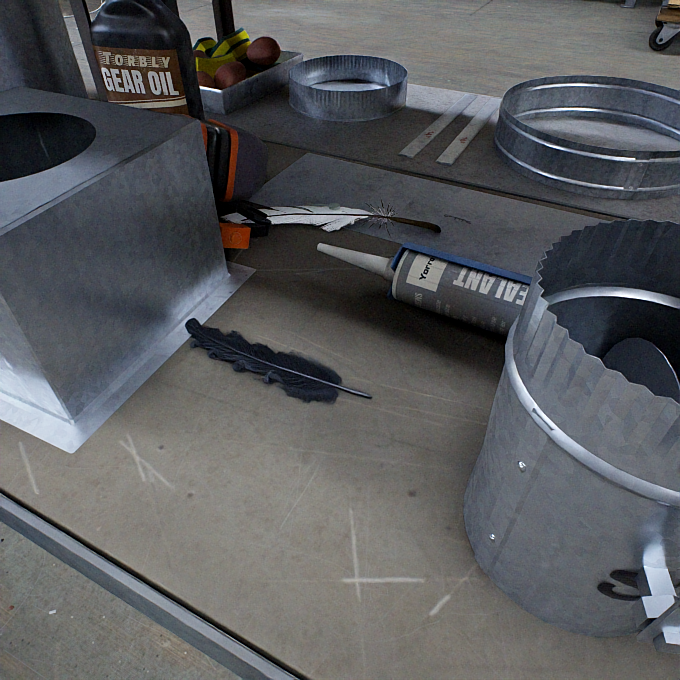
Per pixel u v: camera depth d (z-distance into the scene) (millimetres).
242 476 348
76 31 2078
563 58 1759
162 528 322
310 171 681
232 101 1072
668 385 230
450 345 439
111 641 463
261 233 552
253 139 553
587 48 1846
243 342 435
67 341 353
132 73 629
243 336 449
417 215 596
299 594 292
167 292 434
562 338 192
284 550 311
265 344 442
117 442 369
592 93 1022
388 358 428
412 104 1109
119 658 454
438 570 302
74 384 371
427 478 346
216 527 322
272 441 369
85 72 1683
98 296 365
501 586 292
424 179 662
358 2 2444
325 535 318
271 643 274
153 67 618
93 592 494
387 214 598
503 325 414
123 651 458
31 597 491
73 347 360
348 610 286
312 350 436
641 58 1753
